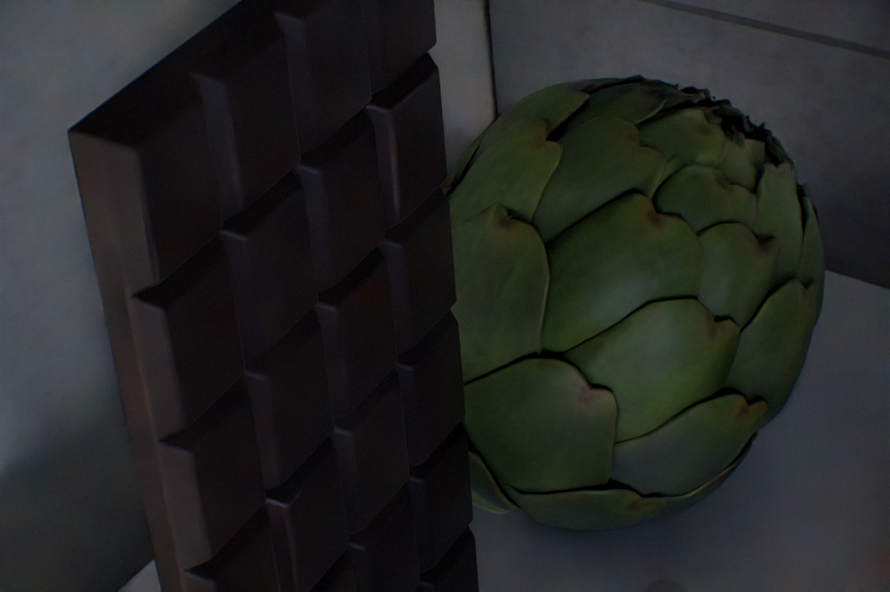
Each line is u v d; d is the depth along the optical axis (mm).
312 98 335
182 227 312
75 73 513
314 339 356
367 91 350
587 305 413
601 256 413
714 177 422
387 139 362
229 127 317
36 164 511
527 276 418
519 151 429
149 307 314
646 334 413
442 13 647
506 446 429
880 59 588
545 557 470
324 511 376
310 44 330
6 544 542
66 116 515
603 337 416
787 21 600
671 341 414
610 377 418
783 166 439
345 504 388
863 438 495
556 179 423
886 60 587
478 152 457
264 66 320
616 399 420
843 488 480
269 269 337
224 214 326
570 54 657
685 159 422
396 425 392
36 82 503
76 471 558
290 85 328
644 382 417
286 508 364
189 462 332
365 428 381
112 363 558
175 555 345
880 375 514
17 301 519
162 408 326
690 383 418
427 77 367
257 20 323
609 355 416
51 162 515
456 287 428
